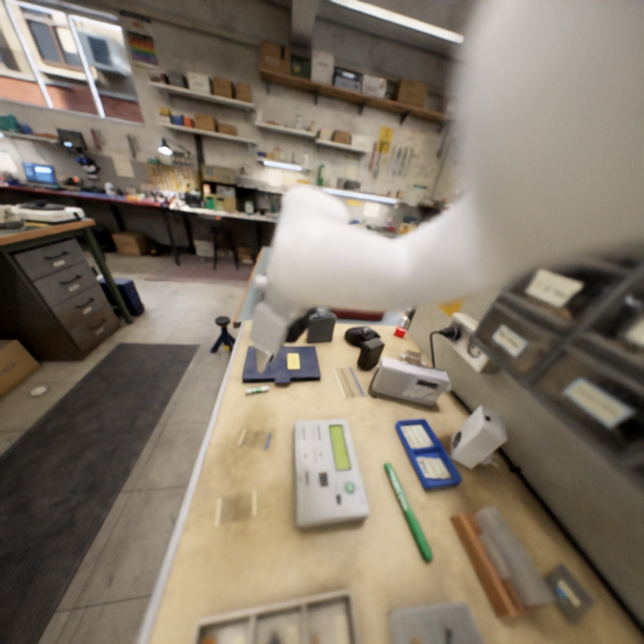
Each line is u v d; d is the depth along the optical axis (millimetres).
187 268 3092
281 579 278
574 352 260
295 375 555
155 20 2267
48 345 1393
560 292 258
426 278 177
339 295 178
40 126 2600
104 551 796
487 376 516
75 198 2540
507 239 66
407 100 2688
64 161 2805
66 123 2613
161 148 2525
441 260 161
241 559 288
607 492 322
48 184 2738
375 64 2652
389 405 535
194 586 264
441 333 548
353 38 2509
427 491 386
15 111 2507
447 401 572
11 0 2149
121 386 1371
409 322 839
